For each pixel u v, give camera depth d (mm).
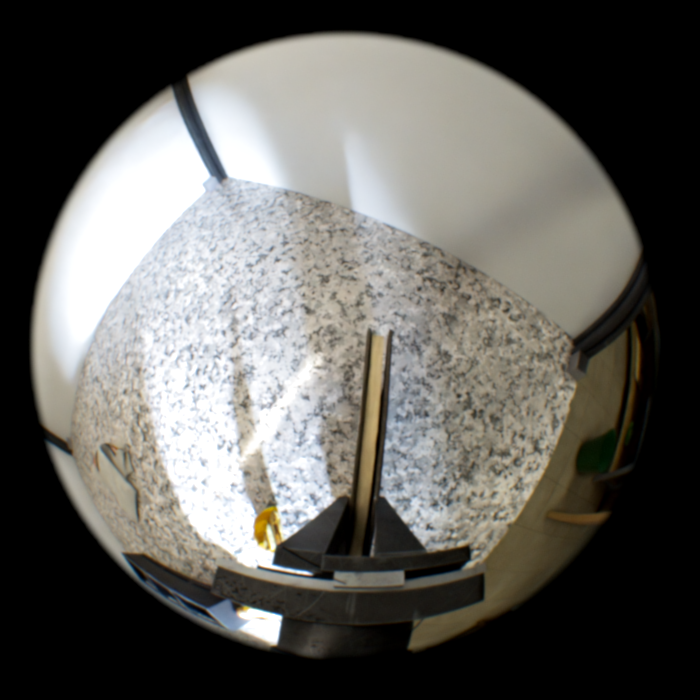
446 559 62
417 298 454
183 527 347
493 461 346
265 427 407
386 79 199
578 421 1042
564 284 323
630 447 592
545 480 974
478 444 360
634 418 686
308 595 56
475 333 421
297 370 434
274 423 407
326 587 61
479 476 342
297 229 543
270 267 514
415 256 486
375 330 443
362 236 515
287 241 533
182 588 201
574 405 1082
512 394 378
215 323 484
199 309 502
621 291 198
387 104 254
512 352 401
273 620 238
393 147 335
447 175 327
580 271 273
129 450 410
